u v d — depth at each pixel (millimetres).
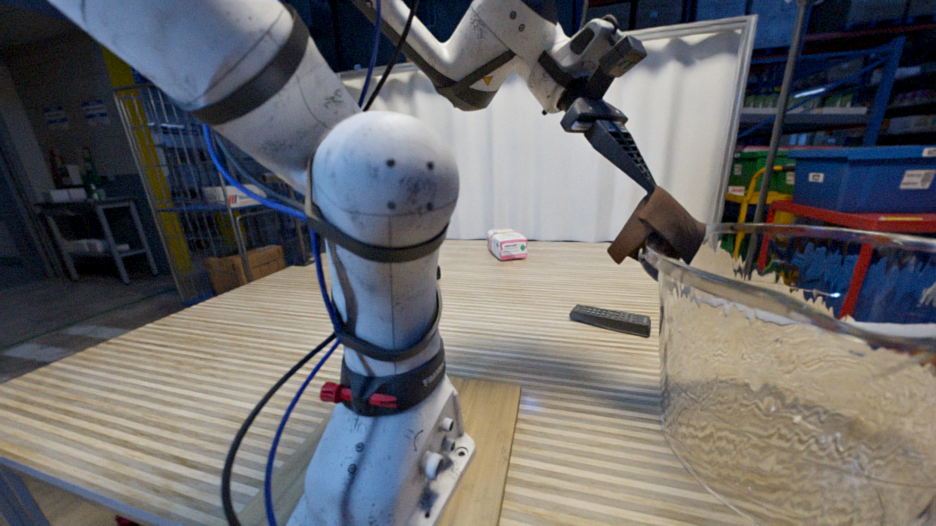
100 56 3134
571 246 1348
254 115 243
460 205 1509
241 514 334
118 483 390
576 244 1375
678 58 1136
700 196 1241
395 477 295
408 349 309
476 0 404
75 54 3204
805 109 2878
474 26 408
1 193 3811
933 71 3441
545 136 1333
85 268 4160
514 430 434
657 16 7791
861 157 1402
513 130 1361
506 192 1456
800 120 2813
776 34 7385
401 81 1429
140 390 562
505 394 490
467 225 1537
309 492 301
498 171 1419
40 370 635
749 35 1040
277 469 401
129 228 3770
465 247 1413
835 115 2748
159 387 568
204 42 201
